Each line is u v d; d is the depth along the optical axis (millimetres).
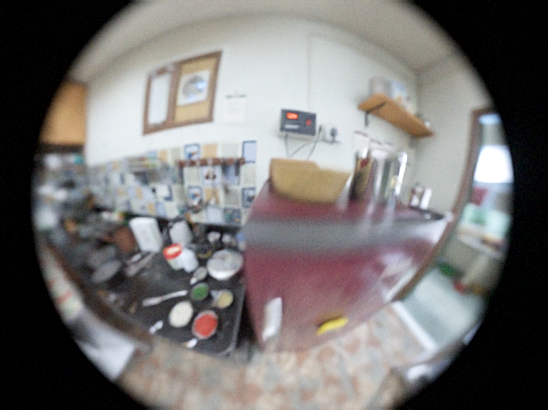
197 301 321
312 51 399
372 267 102
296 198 197
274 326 100
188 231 649
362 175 204
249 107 534
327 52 395
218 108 524
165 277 374
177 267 446
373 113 509
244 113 541
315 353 425
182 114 521
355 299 130
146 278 324
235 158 565
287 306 130
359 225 112
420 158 566
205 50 366
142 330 325
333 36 337
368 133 579
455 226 309
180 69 399
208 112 520
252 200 671
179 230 580
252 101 523
